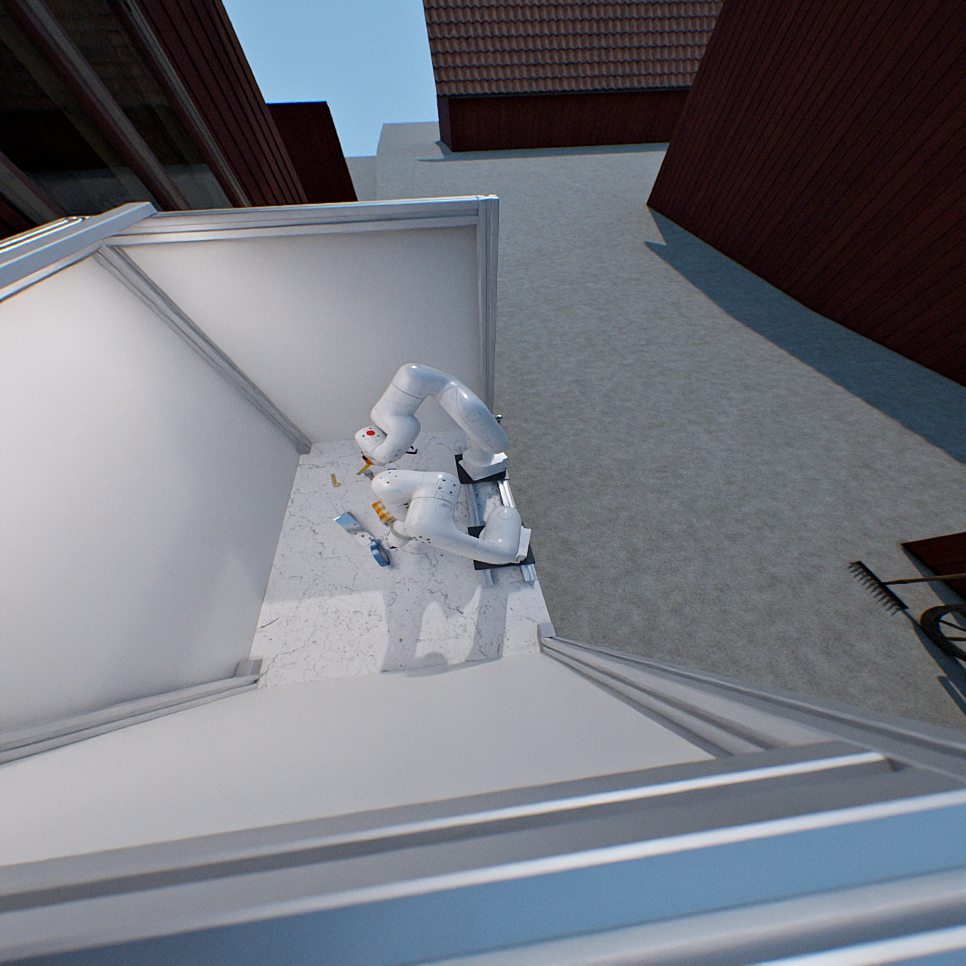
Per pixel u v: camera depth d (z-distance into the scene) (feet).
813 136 10.982
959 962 0.209
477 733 0.829
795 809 0.265
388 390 2.017
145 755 0.995
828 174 10.780
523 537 2.680
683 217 16.868
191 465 2.251
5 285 1.063
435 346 2.820
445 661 2.403
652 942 0.233
